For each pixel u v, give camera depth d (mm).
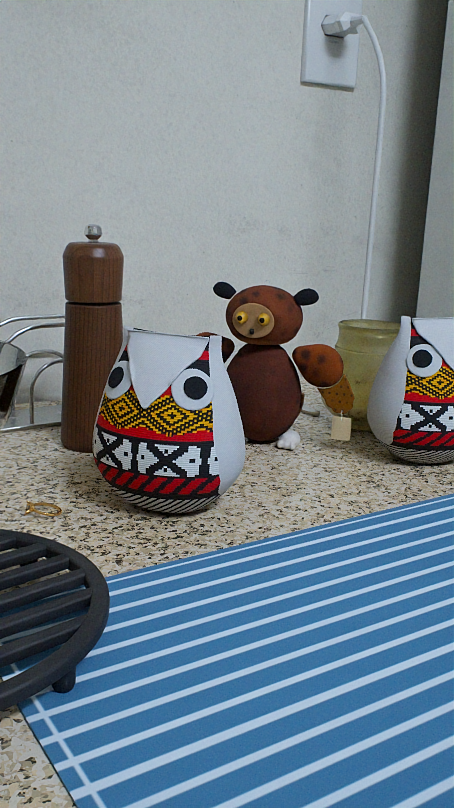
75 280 604
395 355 613
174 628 378
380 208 965
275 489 569
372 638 376
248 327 635
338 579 433
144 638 368
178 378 483
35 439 664
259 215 879
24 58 715
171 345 493
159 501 497
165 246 830
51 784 278
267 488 571
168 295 845
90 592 374
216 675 342
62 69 734
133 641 365
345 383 643
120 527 494
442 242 891
